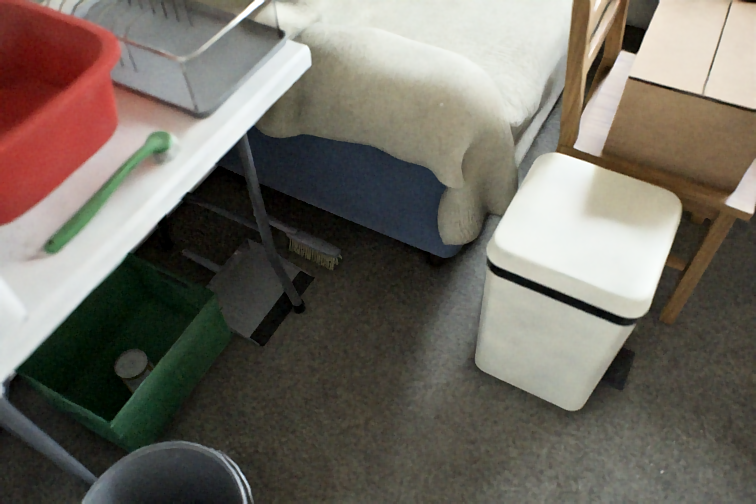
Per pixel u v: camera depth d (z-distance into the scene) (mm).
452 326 1644
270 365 1590
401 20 1685
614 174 1282
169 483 1298
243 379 1568
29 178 884
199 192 1948
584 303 1160
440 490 1397
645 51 1255
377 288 1721
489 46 1608
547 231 1198
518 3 1720
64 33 984
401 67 1297
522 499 1382
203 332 1493
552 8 1696
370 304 1691
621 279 1129
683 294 1531
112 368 1590
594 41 1330
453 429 1479
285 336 1638
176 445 1203
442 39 1631
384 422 1494
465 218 1389
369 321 1659
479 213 1420
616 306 1122
